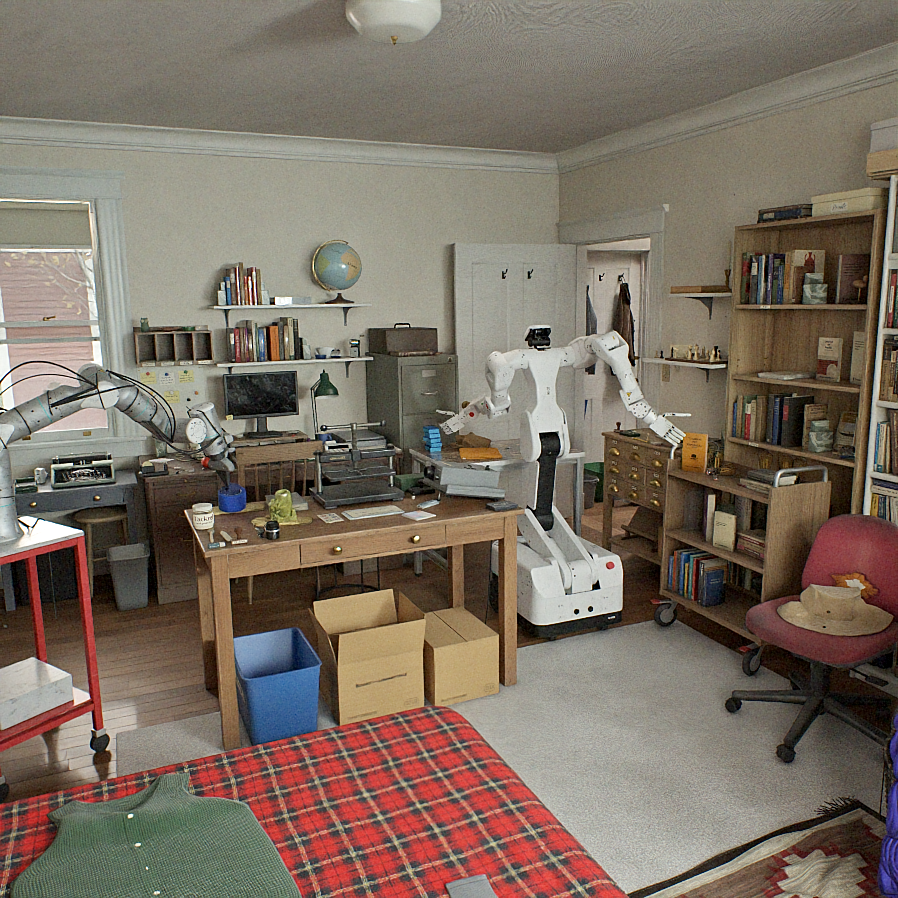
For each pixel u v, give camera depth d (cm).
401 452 495.8
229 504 332.4
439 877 152.8
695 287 437.0
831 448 371.7
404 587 472.9
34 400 274.7
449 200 557.8
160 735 313.8
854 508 345.4
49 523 300.5
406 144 526.0
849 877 229.9
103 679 362.6
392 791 179.8
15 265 466.7
